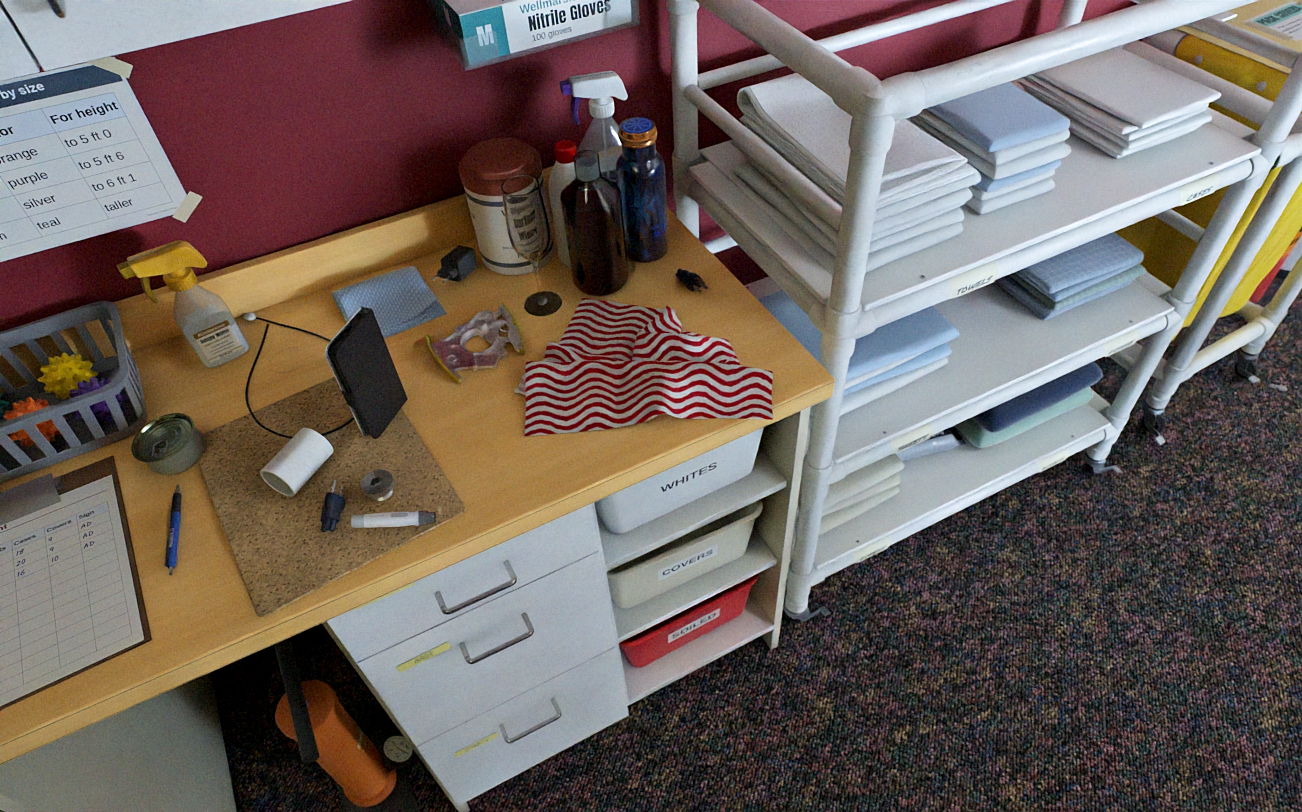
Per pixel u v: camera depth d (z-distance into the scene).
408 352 1.240
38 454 1.126
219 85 1.110
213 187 1.192
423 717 1.289
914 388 1.570
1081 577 1.949
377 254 1.354
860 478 1.747
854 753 1.701
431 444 1.116
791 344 1.217
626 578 1.433
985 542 2.024
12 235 1.109
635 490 1.265
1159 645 1.828
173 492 1.079
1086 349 1.629
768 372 1.146
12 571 1.003
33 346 1.170
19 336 1.156
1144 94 1.425
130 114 1.082
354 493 1.060
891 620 1.896
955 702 1.763
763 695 1.791
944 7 1.522
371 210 1.329
